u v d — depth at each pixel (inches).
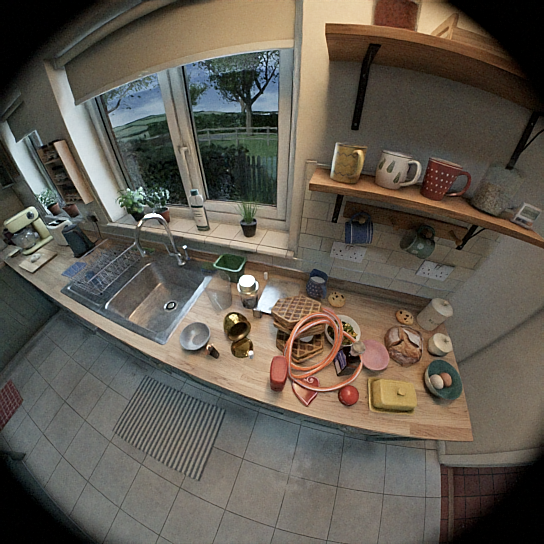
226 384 23.10
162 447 39.81
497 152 13.67
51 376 48.90
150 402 48.12
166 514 28.52
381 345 24.97
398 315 30.17
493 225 13.16
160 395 49.92
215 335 28.41
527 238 12.20
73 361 54.40
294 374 24.16
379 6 7.57
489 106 11.33
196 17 14.49
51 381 47.65
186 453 39.44
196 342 27.11
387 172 15.80
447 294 28.76
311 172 22.99
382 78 13.84
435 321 26.23
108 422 42.36
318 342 25.73
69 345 58.78
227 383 23.20
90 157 33.56
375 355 25.34
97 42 16.95
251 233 36.05
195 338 27.60
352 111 17.01
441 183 14.15
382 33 7.76
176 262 41.38
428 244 21.03
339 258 30.87
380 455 38.49
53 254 44.04
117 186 42.64
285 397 22.00
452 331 34.99
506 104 10.34
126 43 17.16
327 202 25.21
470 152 15.08
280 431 44.57
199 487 34.02
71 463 32.03
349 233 23.35
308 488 34.45
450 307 25.24
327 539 25.73
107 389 49.33
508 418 22.72
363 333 28.52
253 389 22.72
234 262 37.28
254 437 43.44
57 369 51.18
